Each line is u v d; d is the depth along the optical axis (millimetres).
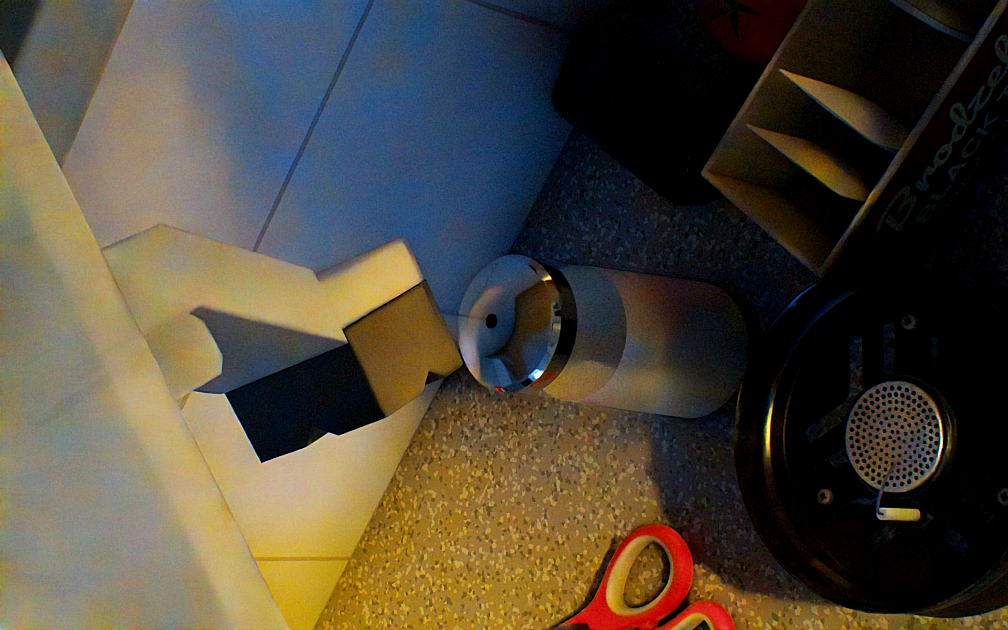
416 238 803
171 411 131
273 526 851
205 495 131
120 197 686
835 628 703
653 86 730
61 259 126
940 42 696
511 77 784
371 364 164
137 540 124
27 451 119
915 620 680
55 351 123
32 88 383
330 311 161
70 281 126
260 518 841
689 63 738
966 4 690
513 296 661
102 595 120
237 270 152
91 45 386
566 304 659
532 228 840
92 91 393
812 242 687
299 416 168
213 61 678
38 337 122
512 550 827
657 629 751
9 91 128
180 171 697
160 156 687
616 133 743
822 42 690
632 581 776
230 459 806
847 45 701
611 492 790
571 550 802
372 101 740
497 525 835
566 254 824
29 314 122
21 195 125
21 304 122
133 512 124
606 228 808
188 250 148
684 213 778
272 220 742
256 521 841
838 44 697
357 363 163
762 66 718
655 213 790
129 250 142
